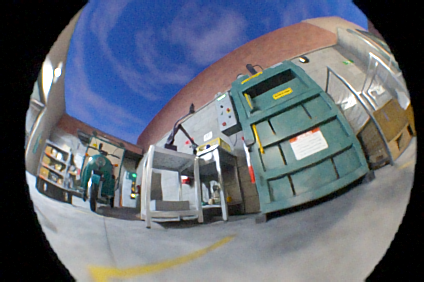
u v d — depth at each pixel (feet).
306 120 2.364
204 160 4.688
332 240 0.438
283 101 2.781
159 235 1.653
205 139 7.512
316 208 1.651
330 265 0.200
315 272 0.228
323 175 1.784
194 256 0.889
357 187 1.210
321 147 1.976
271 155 2.686
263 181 2.478
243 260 0.724
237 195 4.986
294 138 2.450
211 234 1.854
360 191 0.924
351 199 0.944
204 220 3.950
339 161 1.614
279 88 3.124
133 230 1.642
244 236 1.476
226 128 3.945
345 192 1.497
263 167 2.637
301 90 2.640
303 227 1.068
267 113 2.982
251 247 0.998
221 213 5.093
